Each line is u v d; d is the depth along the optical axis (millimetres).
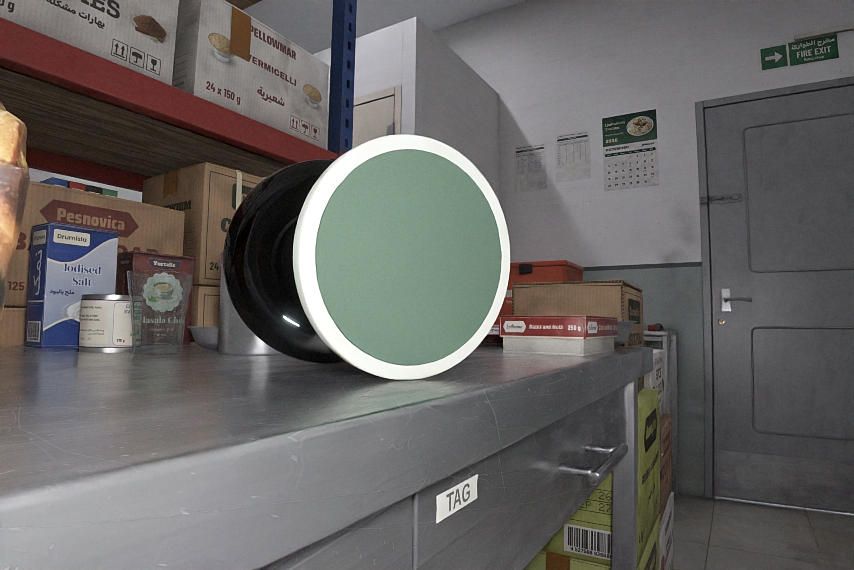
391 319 315
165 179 1000
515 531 402
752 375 2495
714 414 2577
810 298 2389
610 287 996
